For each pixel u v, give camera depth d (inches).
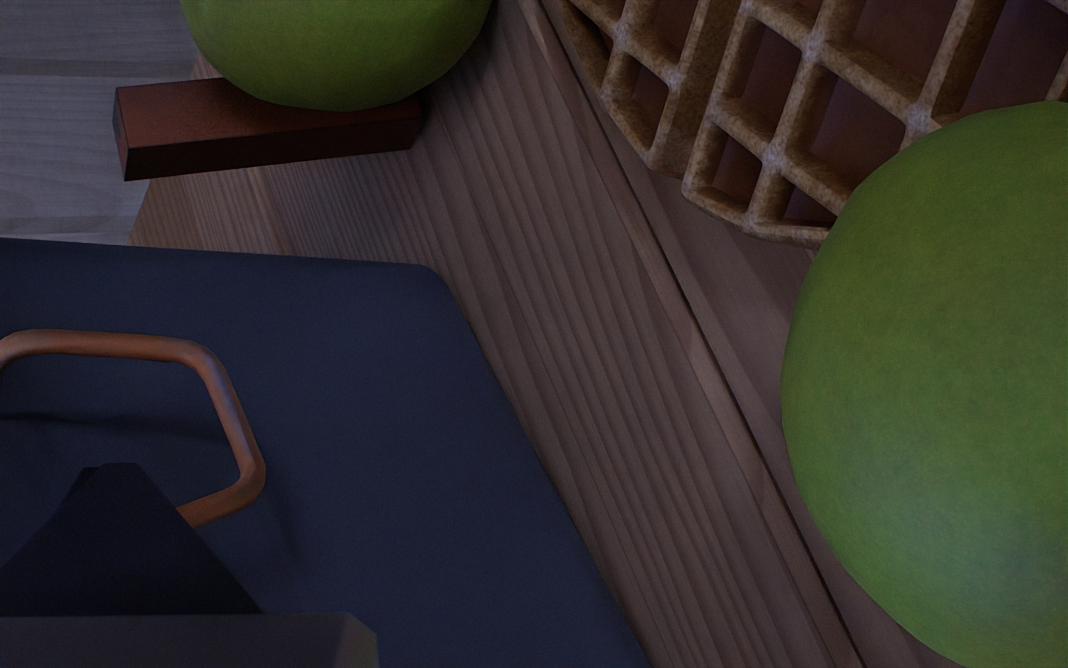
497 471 13.96
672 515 12.97
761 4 10.74
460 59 15.31
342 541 12.76
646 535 13.28
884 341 7.43
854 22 10.25
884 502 7.43
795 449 8.11
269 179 19.12
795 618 11.81
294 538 12.57
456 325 15.11
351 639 3.81
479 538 13.33
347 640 3.80
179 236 21.66
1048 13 9.06
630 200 13.36
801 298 8.27
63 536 4.94
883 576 7.67
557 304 14.18
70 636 3.83
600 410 13.72
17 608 4.35
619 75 12.15
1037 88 9.17
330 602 12.28
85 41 28.43
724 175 11.47
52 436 12.04
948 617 7.46
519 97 14.49
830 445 7.72
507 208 14.77
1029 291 7.03
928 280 7.32
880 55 10.11
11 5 28.22
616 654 12.99
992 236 7.23
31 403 12.24
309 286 14.62
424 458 13.75
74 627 3.87
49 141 26.81
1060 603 7.12
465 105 15.28
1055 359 6.90
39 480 11.76
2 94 26.98
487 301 15.16
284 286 14.48
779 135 10.65
